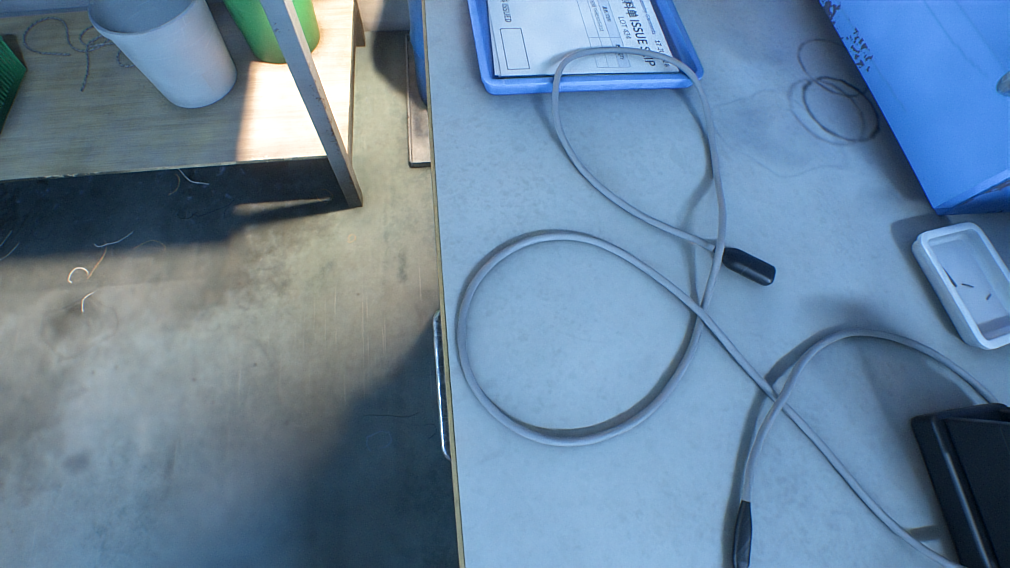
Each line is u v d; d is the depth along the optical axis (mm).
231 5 1044
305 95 873
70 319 1112
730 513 236
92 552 929
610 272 284
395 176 1342
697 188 313
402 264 1240
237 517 982
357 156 1359
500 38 343
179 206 1254
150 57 966
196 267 1191
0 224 1192
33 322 1101
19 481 965
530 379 255
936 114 301
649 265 288
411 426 1087
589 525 229
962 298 294
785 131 341
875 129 352
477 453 239
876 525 238
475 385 246
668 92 345
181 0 1067
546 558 222
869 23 344
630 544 227
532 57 338
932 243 308
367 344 1152
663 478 240
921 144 314
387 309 1190
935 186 307
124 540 944
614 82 326
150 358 1094
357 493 1022
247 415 1065
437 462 1061
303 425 1068
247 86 1183
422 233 1279
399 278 1225
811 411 260
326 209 1285
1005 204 314
